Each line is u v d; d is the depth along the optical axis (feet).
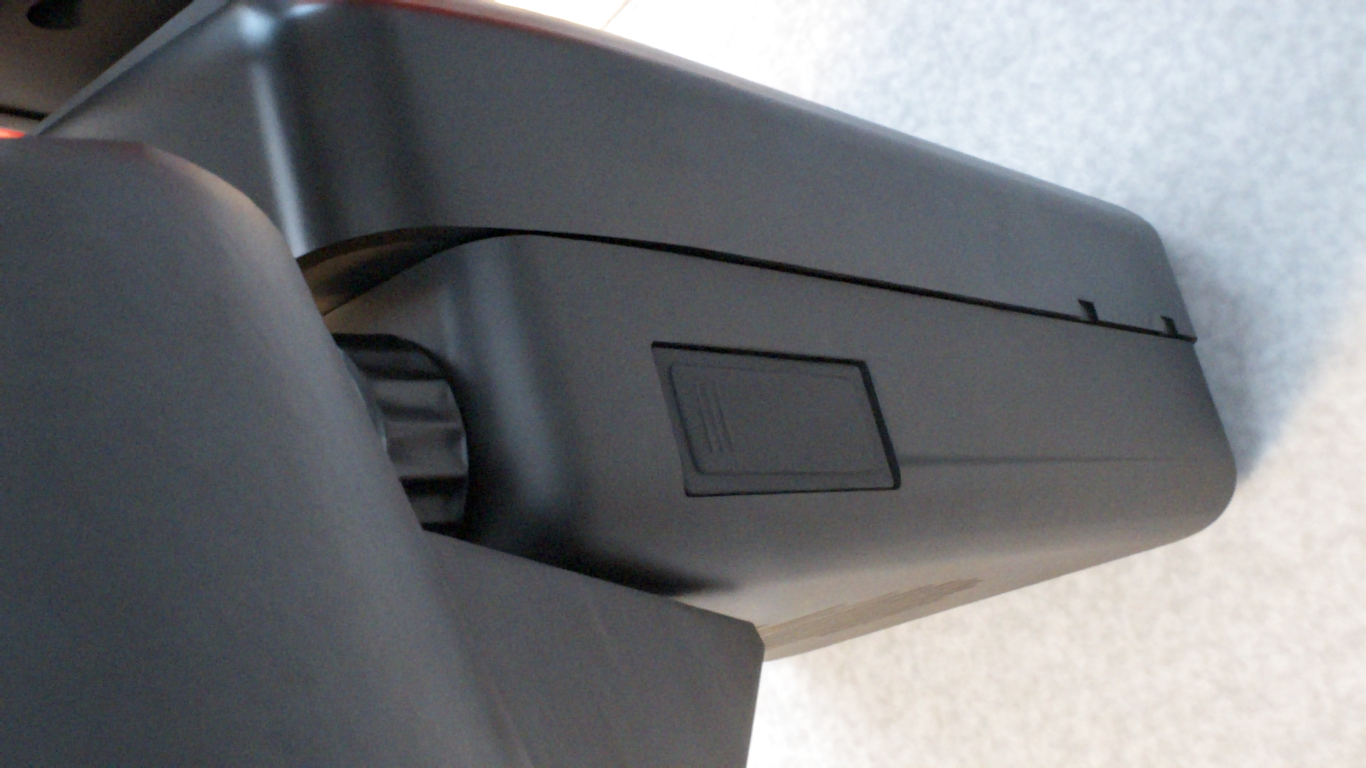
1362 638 0.460
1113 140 0.512
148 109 0.249
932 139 0.552
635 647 0.197
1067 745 0.511
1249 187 0.486
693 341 0.262
